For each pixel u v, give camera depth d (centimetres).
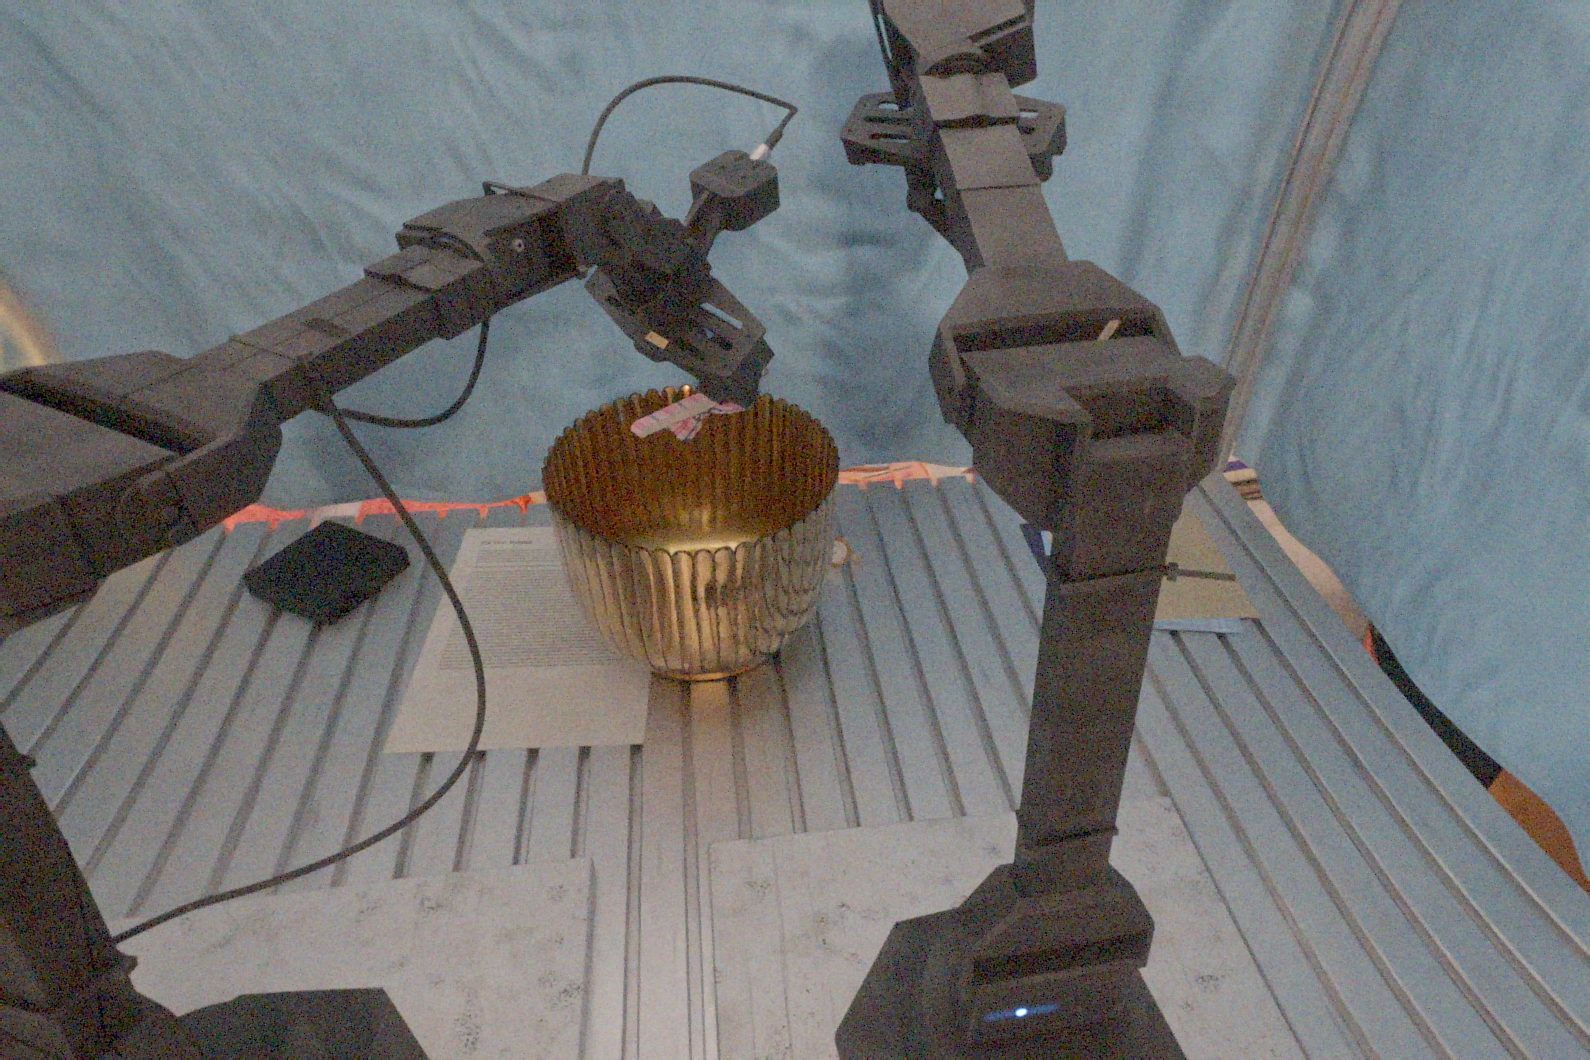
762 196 64.1
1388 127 89.5
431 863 73.5
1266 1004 64.2
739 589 76.4
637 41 82.7
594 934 69.2
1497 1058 64.7
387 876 72.7
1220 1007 63.9
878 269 99.1
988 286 43.3
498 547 102.0
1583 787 76.2
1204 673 89.0
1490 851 75.8
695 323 72.6
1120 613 40.5
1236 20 88.6
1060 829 46.4
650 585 75.3
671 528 99.3
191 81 81.7
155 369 39.3
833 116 88.1
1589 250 72.4
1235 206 98.5
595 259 55.7
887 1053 60.5
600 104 86.7
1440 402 84.5
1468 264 81.2
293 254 91.0
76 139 84.4
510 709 85.0
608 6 81.9
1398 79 88.4
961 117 49.2
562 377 100.4
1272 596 97.1
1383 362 89.8
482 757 82.5
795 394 105.2
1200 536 104.0
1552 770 78.2
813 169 90.7
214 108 83.0
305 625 93.0
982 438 39.0
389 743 82.1
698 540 99.7
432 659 89.6
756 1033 62.3
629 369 103.0
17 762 36.6
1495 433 79.2
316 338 42.8
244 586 98.6
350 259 90.9
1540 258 75.6
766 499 97.7
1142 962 52.2
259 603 95.3
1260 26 88.6
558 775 79.6
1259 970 68.0
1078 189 96.2
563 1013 63.2
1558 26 74.6
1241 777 80.1
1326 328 97.4
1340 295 95.1
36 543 31.9
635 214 57.1
